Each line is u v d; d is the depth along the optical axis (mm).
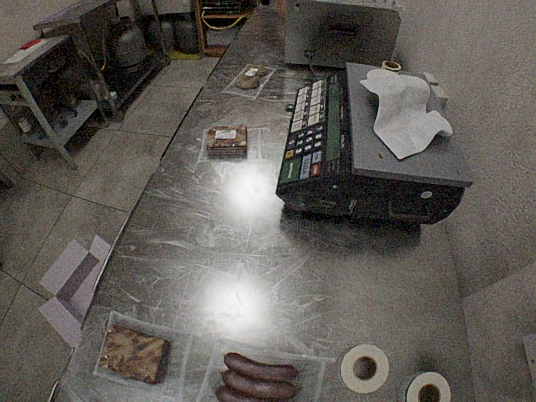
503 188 458
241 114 903
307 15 982
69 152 1711
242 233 575
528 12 376
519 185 406
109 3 1570
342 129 566
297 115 724
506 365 231
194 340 393
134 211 672
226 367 356
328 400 304
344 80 717
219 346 387
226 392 305
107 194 1443
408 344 363
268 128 847
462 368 302
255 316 433
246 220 601
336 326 411
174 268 505
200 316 430
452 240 631
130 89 2036
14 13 1261
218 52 2708
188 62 2717
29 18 1403
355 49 1045
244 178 697
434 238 532
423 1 933
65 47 1364
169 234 568
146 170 1597
